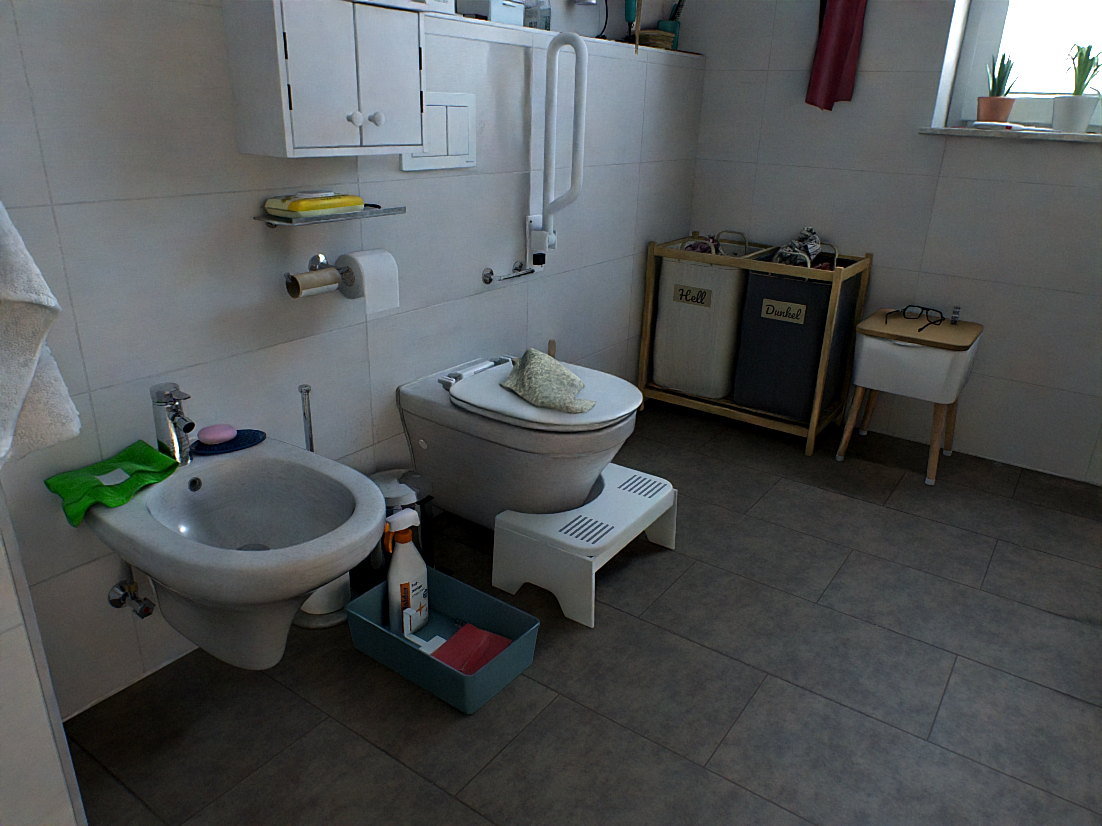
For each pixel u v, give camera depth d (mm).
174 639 1541
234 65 1346
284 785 1277
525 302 2233
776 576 1904
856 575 1920
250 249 1476
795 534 2097
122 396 1342
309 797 1257
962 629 1732
